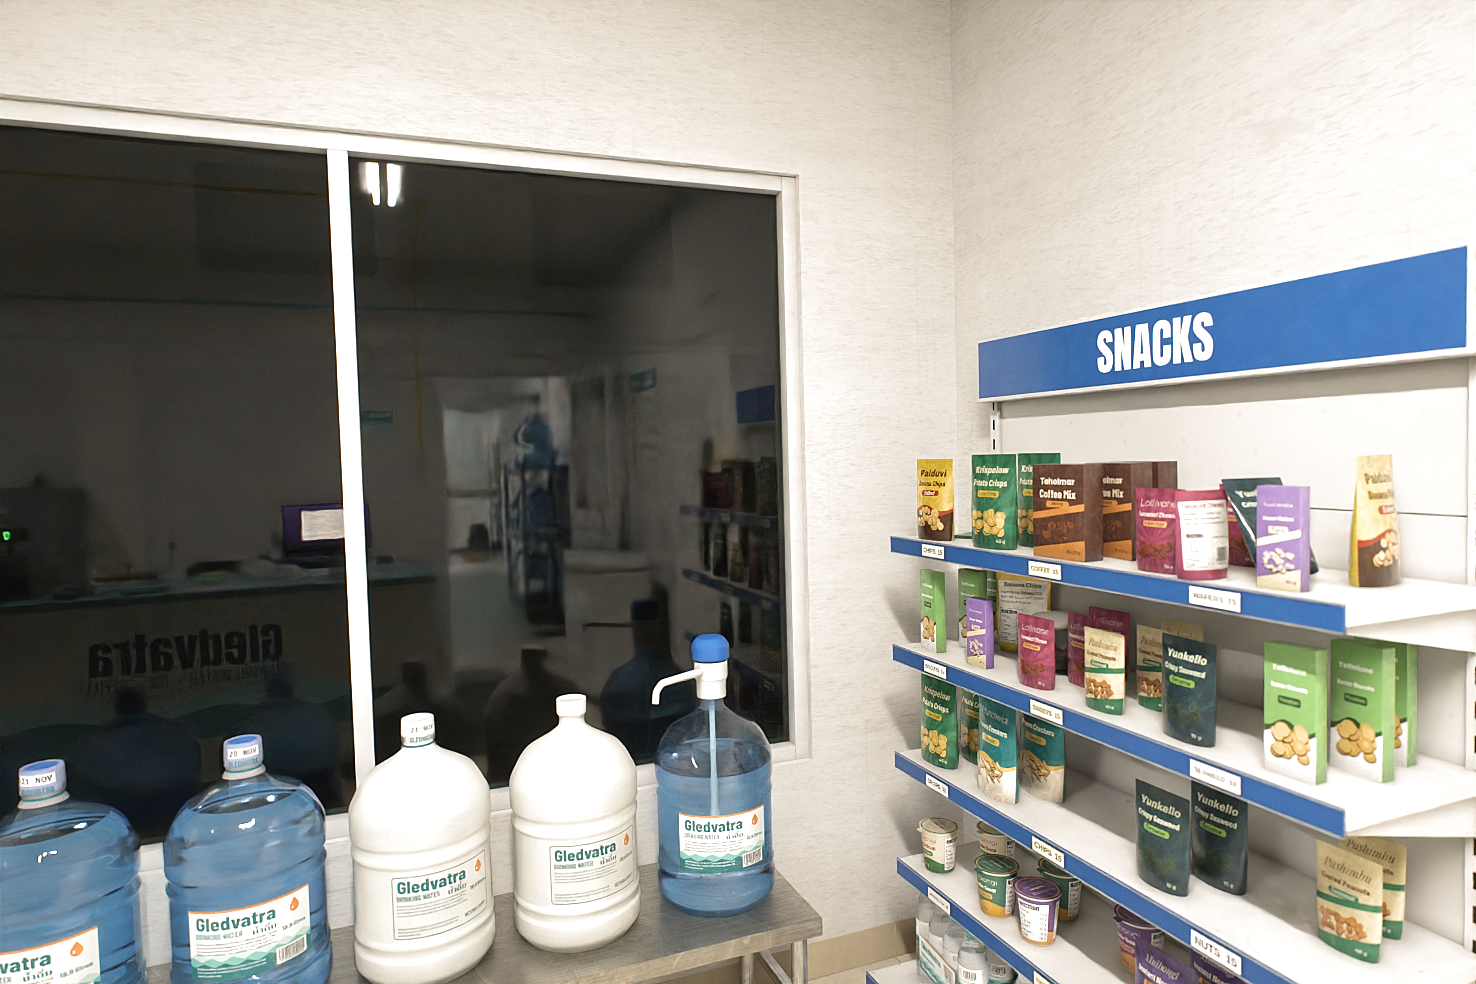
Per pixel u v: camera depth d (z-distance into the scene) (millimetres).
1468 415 1246
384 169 1959
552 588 2126
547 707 2130
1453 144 1305
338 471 1943
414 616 2011
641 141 2116
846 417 2345
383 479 1978
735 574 2302
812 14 2273
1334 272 1372
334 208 1891
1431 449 1300
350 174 1934
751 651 2325
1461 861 1285
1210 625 1667
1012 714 1825
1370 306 1324
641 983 2179
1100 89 1936
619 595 2188
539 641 2118
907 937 2464
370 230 1952
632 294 2177
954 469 2478
